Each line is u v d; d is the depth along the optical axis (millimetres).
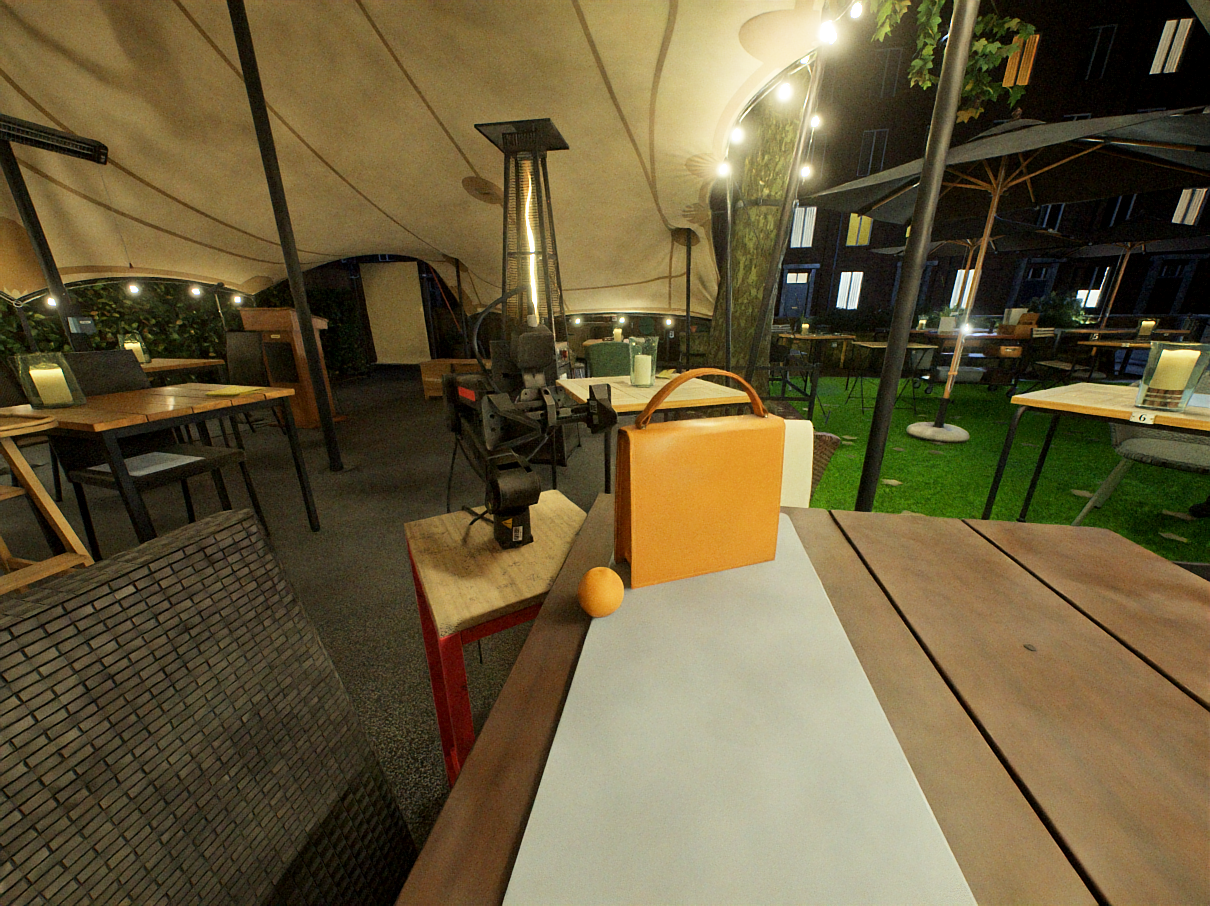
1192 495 2611
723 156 3314
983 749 323
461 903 241
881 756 314
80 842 235
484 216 4578
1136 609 471
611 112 2944
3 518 2411
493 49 2605
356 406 5242
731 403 1802
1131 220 6216
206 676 299
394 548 2072
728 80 2366
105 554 2040
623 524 536
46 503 1371
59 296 3061
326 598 1712
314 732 366
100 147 3100
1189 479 2838
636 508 478
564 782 298
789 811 280
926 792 295
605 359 4408
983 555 577
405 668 1372
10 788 216
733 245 4226
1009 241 6316
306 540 2152
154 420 1549
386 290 7058
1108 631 442
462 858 261
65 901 227
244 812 310
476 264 5738
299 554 2027
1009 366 7799
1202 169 2937
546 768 307
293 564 1946
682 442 477
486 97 3059
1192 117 2065
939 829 269
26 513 2470
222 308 5393
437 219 4716
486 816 282
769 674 385
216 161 3687
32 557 2019
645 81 2540
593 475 2975
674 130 3028
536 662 406
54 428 1514
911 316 1233
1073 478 2882
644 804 284
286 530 2252
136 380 2033
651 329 9334
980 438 3757
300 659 362
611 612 443
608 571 450
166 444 2122
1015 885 247
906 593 501
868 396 5598
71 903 229
